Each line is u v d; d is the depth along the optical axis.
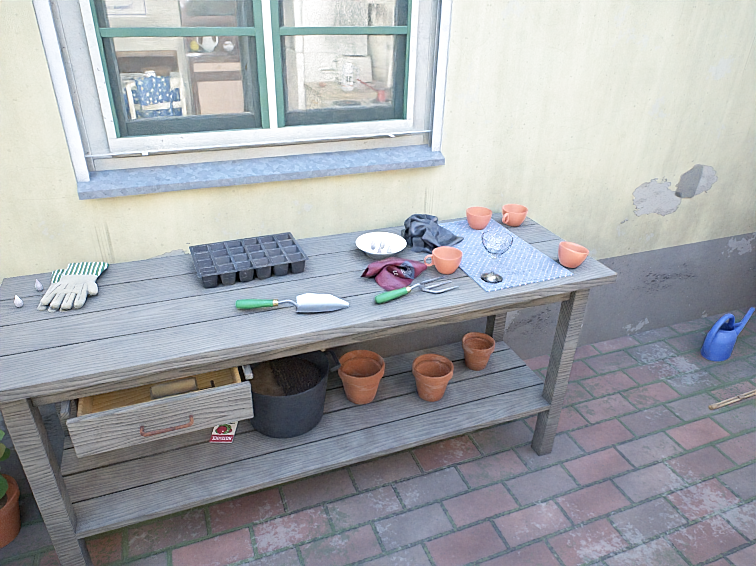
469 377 2.218
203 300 1.603
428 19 1.874
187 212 1.828
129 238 1.799
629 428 2.371
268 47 1.717
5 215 1.638
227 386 1.492
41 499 1.472
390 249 1.863
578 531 1.926
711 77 2.370
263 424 1.882
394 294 1.616
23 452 1.390
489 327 2.420
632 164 2.435
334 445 1.884
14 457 2.008
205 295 1.628
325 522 1.930
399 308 1.594
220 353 1.409
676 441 2.312
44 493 1.467
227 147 1.829
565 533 1.918
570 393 2.559
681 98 2.364
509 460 2.198
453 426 1.977
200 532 1.883
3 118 1.527
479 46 1.929
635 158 2.425
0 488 1.743
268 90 1.775
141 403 1.425
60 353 1.370
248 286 1.680
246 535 1.878
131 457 1.815
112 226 1.762
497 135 2.120
